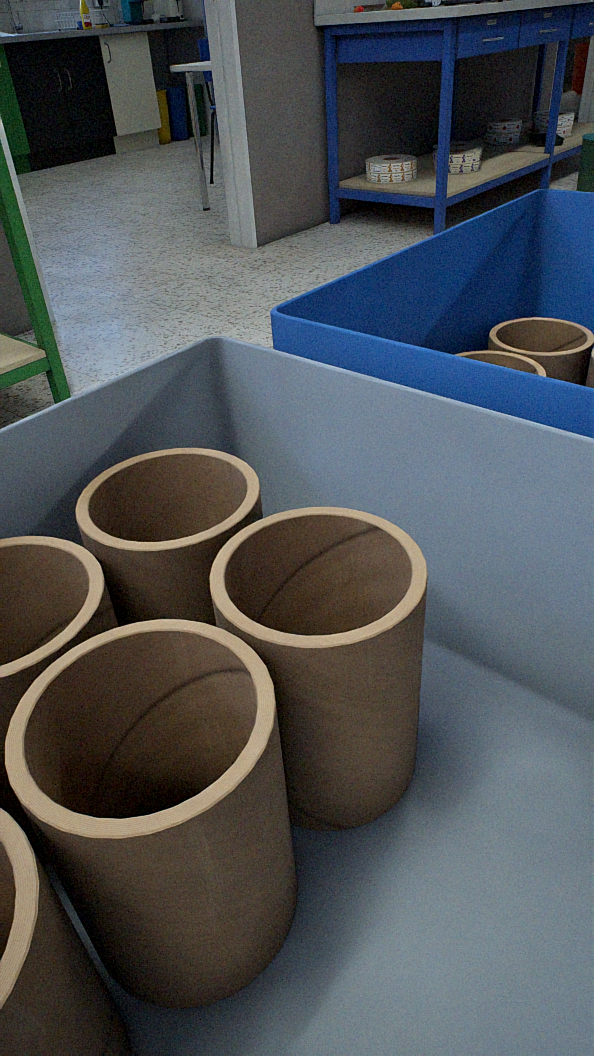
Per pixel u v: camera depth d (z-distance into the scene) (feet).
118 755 0.954
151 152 20.398
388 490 1.219
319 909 0.965
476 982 0.882
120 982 0.884
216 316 8.886
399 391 1.097
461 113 14.392
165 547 0.996
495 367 1.133
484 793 1.090
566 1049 0.820
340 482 1.291
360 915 0.956
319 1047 0.837
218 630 0.855
